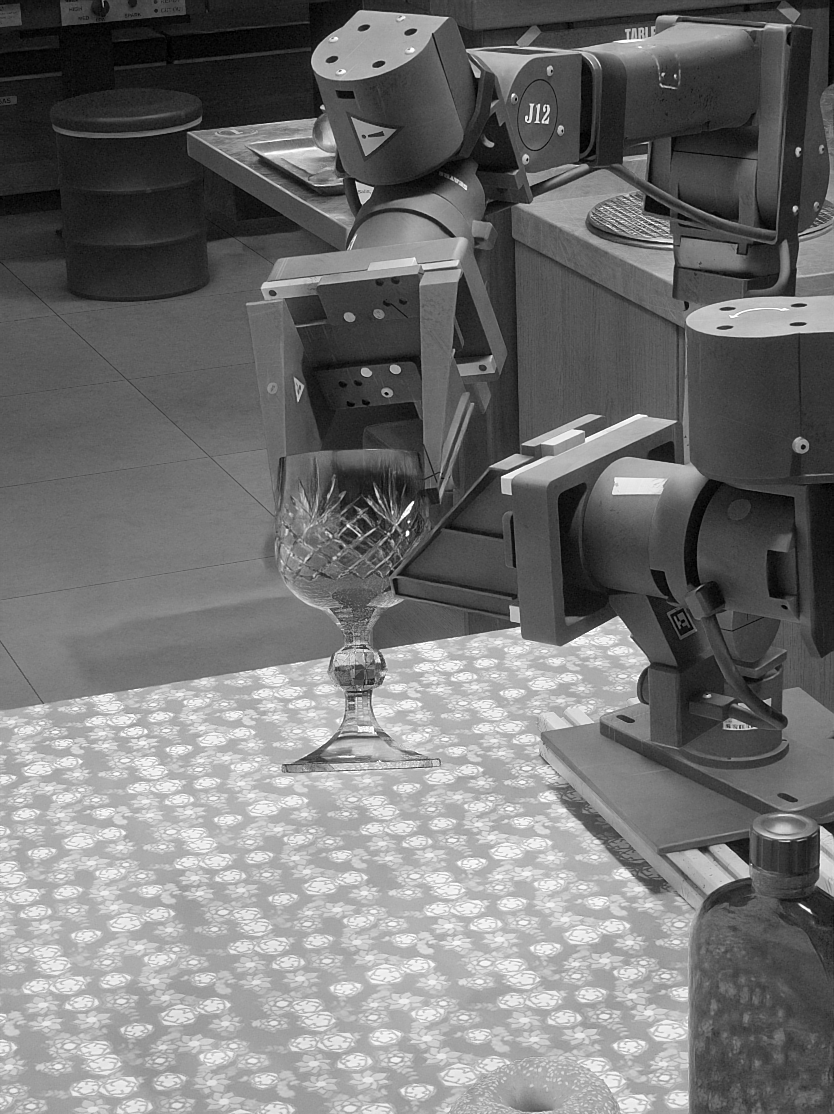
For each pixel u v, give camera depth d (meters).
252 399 5.860
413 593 1.245
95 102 6.616
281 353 1.328
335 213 4.146
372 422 4.931
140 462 5.484
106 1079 1.514
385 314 1.325
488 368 1.345
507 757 1.893
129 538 5.066
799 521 1.111
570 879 1.718
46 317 6.545
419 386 1.350
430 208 1.370
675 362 3.092
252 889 1.721
